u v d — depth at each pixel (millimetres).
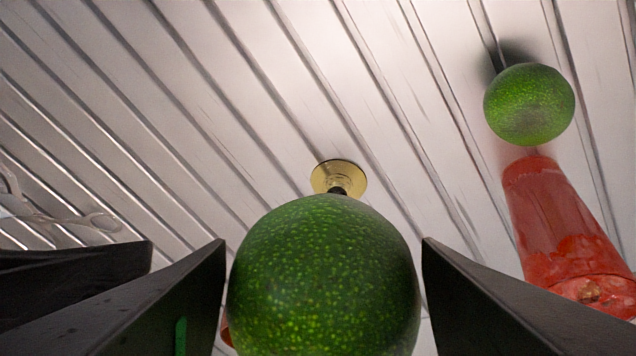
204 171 469
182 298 94
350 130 419
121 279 111
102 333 66
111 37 381
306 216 120
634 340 63
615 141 382
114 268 114
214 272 116
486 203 447
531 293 82
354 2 335
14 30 389
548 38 334
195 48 378
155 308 80
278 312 103
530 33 333
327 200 129
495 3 322
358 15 341
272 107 406
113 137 459
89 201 526
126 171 485
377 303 105
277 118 413
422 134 404
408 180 441
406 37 347
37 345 63
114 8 364
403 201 460
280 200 483
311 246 110
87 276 112
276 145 434
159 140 451
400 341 109
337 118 404
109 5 363
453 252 110
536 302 77
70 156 481
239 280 115
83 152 475
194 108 418
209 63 385
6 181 498
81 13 370
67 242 585
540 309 74
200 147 448
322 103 396
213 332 115
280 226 120
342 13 353
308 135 422
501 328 77
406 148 416
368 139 415
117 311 75
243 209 500
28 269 115
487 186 447
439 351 111
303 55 378
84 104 442
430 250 119
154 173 492
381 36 349
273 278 107
